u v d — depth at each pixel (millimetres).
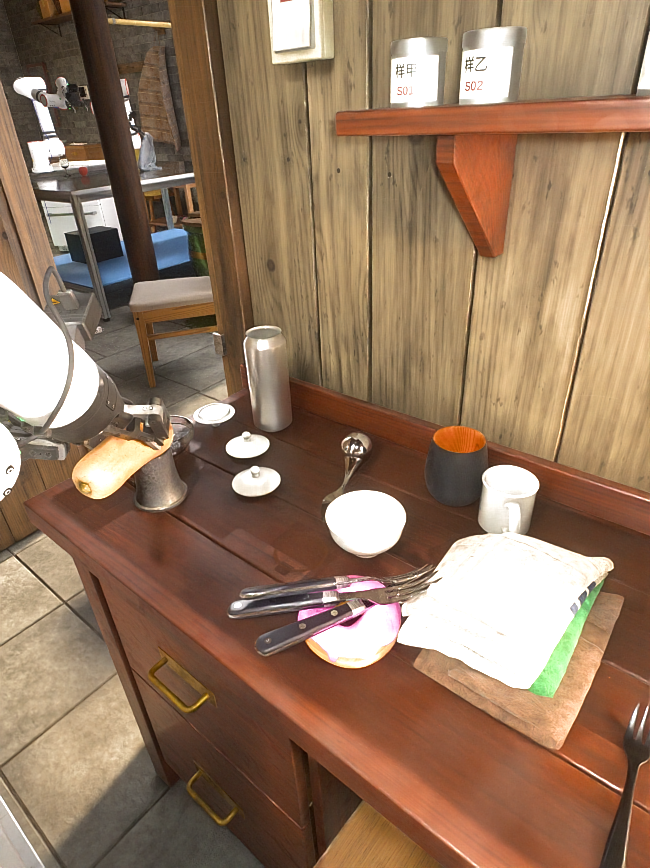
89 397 446
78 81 6676
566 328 663
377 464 813
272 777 695
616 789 420
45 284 424
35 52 6981
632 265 590
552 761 440
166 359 3164
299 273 906
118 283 4657
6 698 1350
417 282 769
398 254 769
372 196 757
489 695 469
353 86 705
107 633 912
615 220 582
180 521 722
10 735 1268
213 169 898
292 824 726
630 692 487
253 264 967
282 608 531
